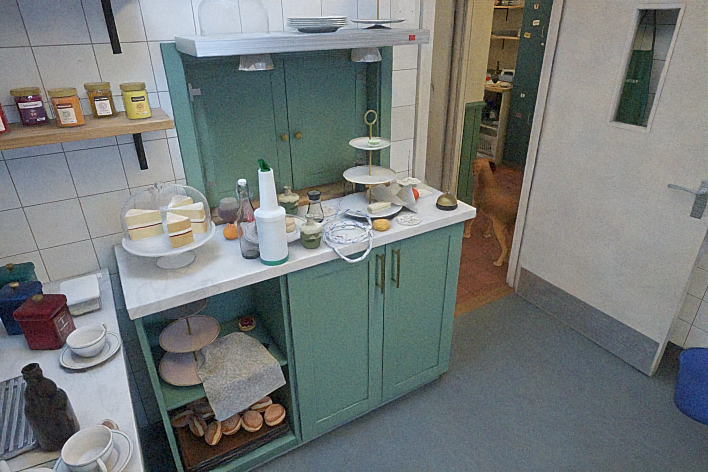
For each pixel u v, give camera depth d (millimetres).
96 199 1483
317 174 1968
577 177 2388
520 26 5059
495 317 2767
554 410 2125
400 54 1856
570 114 2337
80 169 1426
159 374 1632
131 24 1346
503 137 5300
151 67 1417
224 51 1228
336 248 1519
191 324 1651
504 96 5048
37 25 1238
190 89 1571
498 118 5405
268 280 1650
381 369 1953
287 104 1775
